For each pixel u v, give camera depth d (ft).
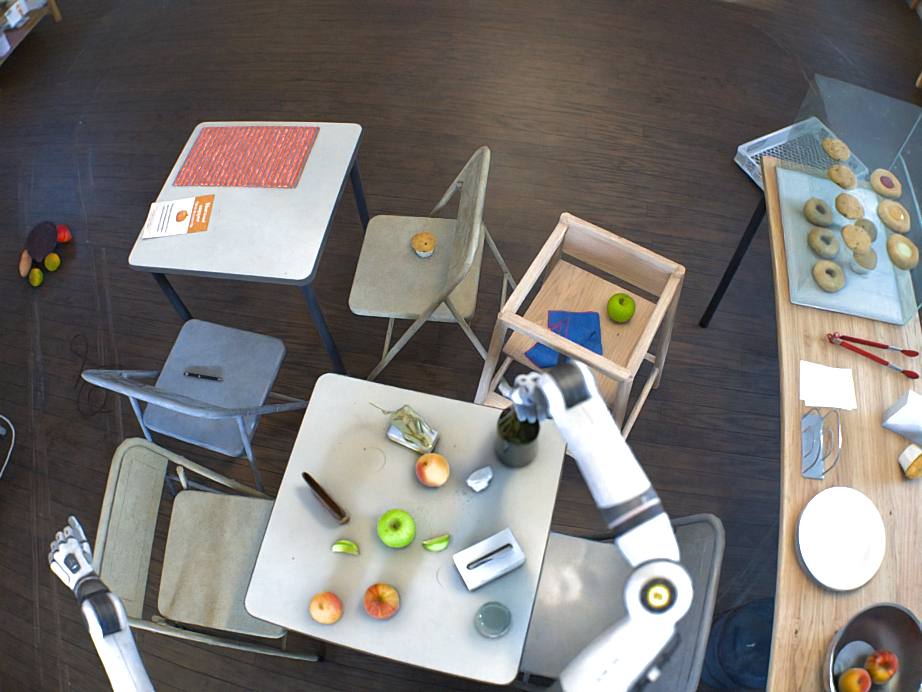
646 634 2.506
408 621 4.179
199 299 8.260
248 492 5.816
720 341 7.882
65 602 6.315
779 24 11.373
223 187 6.016
